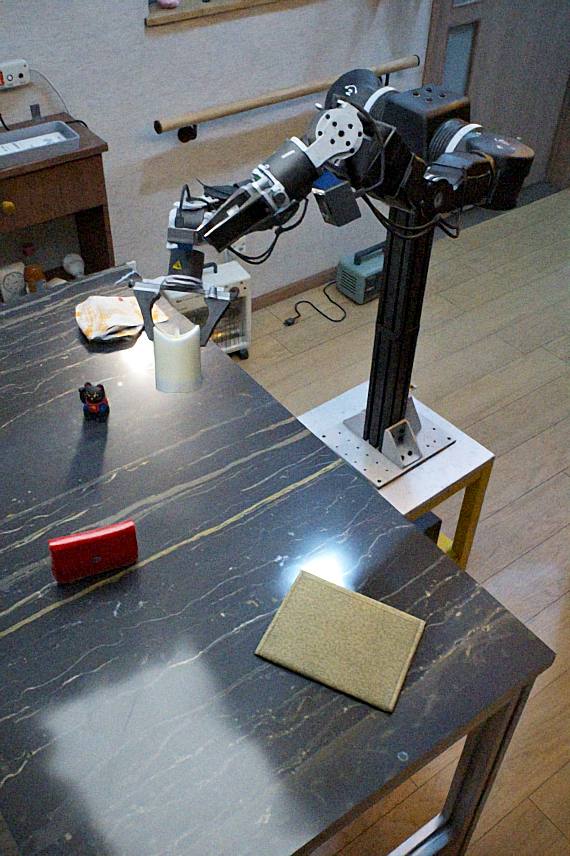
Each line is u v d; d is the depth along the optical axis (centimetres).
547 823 176.5
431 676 116.1
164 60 234.3
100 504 137.6
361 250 328.5
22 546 130.7
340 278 316.2
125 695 112.7
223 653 117.8
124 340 170.3
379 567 129.7
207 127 254.8
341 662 116.1
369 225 323.3
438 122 136.2
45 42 212.1
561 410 274.2
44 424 151.3
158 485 141.1
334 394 276.9
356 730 109.9
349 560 130.5
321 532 134.5
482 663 117.8
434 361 291.4
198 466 144.6
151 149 247.4
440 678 115.9
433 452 187.3
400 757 107.4
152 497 139.1
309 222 303.0
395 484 181.1
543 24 334.3
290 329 302.8
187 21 232.0
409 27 281.0
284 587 126.4
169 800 102.6
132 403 156.2
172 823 100.6
